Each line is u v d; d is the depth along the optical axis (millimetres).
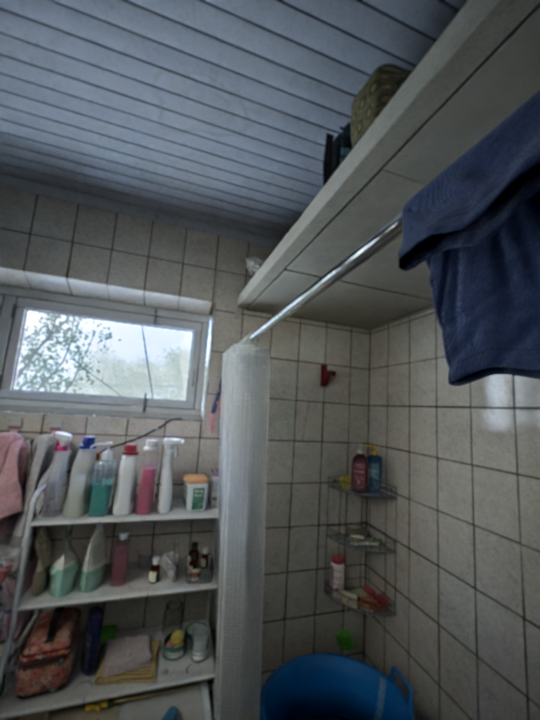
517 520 976
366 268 1075
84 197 1400
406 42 755
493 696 989
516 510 982
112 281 1415
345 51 782
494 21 389
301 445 1608
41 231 1349
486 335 300
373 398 1726
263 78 858
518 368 272
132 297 1491
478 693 1033
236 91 899
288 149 1091
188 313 1614
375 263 1036
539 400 953
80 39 793
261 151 1103
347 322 1722
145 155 1155
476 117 515
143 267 1465
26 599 1020
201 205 1423
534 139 235
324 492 1618
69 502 1073
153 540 1349
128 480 1143
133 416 1482
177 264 1516
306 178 1218
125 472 1149
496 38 407
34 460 1171
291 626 1489
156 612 1321
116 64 847
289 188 1279
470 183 285
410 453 1427
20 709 921
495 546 1030
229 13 723
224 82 876
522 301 275
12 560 1060
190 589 1140
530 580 926
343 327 1767
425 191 348
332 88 873
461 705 1082
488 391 1108
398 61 797
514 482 995
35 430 1262
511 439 1018
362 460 1514
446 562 1195
